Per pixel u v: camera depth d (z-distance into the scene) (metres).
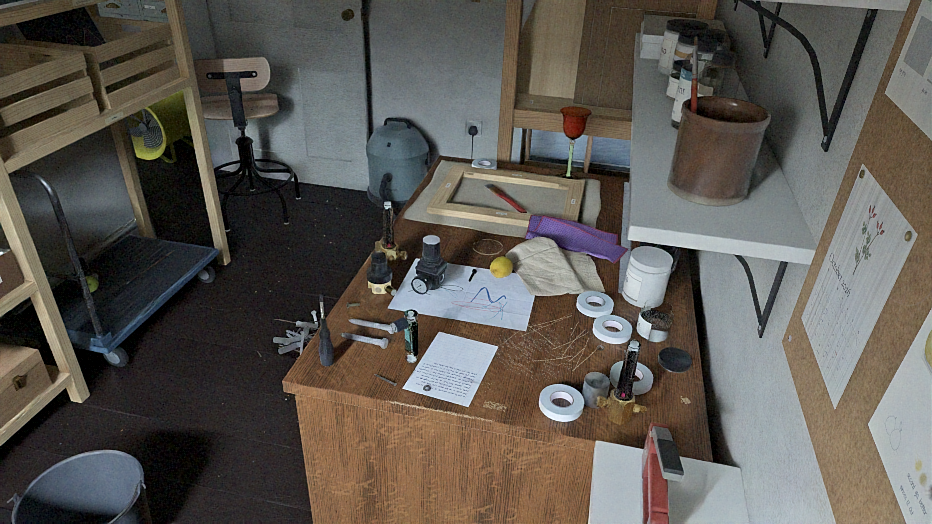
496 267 1.454
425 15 3.383
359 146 3.681
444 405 1.135
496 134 3.633
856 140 0.738
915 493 0.487
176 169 4.005
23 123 2.115
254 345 2.613
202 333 2.665
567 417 1.108
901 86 0.611
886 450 0.537
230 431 2.223
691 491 0.950
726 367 1.174
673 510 0.921
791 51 1.063
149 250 2.909
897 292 0.564
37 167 2.538
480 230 1.673
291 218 3.528
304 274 3.064
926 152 0.551
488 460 1.181
